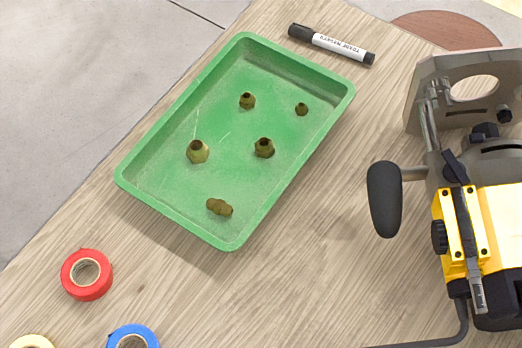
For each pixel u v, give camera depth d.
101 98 2.044
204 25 2.162
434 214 0.810
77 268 0.886
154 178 0.949
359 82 1.016
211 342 0.836
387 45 1.048
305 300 0.856
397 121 0.979
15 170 1.936
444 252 0.757
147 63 2.100
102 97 2.045
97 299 0.871
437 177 0.784
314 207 0.919
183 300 0.864
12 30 2.201
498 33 2.085
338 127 0.979
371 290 0.857
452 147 0.953
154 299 0.867
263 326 0.842
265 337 0.835
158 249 0.901
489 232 0.773
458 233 0.761
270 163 0.951
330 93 0.999
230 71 1.032
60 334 0.851
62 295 0.876
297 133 0.973
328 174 0.942
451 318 0.834
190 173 0.950
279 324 0.842
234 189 0.934
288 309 0.851
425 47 1.042
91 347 0.840
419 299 0.848
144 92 2.045
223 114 0.996
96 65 2.107
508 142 0.814
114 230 0.918
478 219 0.766
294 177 0.907
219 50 1.060
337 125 0.981
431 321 0.833
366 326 0.835
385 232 0.818
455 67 0.822
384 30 1.063
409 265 0.871
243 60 1.043
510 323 0.780
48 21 2.210
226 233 0.902
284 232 0.903
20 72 2.112
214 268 0.883
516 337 0.817
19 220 1.856
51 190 1.897
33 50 2.153
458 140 0.958
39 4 2.251
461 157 0.837
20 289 0.883
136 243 0.907
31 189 1.902
